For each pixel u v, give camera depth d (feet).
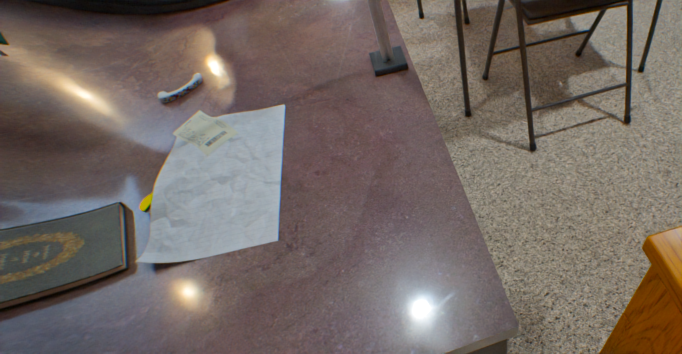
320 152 2.089
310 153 2.087
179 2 3.107
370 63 2.510
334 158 2.063
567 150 5.218
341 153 2.082
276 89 2.399
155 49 2.796
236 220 1.857
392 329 1.552
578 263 4.293
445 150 2.078
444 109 5.717
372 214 1.860
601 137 5.332
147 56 2.742
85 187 2.009
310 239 1.791
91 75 2.589
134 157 2.135
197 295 1.640
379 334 1.542
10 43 2.710
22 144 2.186
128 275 1.696
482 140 5.357
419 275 1.678
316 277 1.685
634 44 6.490
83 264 1.682
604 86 5.912
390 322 1.568
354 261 1.723
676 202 4.712
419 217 1.844
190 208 1.892
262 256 1.747
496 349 1.780
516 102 5.765
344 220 1.844
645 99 5.732
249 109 2.307
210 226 1.841
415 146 2.099
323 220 1.847
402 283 1.660
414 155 2.063
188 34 2.900
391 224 1.826
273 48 2.662
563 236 4.486
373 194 1.926
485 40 6.638
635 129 5.400
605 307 4.013
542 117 5.577
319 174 2.005
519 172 5.028
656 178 4.920
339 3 2.962
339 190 1.944
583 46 6.072
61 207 1.932
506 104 5.746
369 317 1.582
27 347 1.542
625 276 4.197
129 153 2.156
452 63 6.310
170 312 1.592
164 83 2.538
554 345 3.814
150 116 2.341
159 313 1.589
